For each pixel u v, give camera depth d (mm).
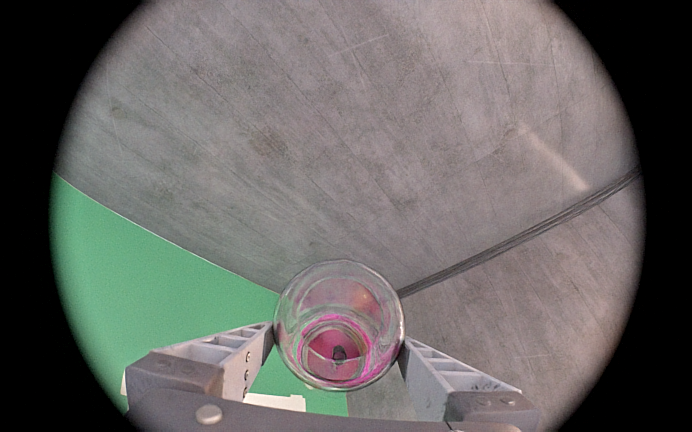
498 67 314
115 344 306
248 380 103
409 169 418
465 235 571
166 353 81
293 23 256
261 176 390
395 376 609
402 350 133
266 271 567
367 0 249
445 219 521
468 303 603
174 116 306
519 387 454
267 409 57
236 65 277
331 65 293
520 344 495
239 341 107
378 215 486
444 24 273
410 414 542
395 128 363
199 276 482
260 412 55
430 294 671
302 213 456
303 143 361
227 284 528
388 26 270
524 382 454
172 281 430
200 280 479
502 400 71
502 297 565
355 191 436
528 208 534
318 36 269
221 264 529
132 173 351
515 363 482
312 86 308
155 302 387
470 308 594
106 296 327
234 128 331
